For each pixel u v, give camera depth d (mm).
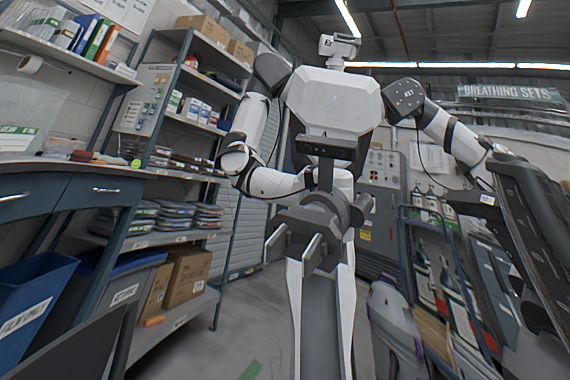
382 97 905
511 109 5299
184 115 2498
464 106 5618
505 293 1916
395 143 5717
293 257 468
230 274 3293
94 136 2188
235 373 2255
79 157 1518
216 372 2231
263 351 2465
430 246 4918
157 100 2263
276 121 4630
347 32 6382
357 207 565
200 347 2367
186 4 3218
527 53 5843
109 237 1967
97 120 2268
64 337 514
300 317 655
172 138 2881
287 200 662
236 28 4215
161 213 2313
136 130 2164
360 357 2838
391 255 4471
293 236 482
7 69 1840
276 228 497
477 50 6048
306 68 903
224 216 3326
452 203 575
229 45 3318
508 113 5469
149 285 2117
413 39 6087
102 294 1869
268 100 891
